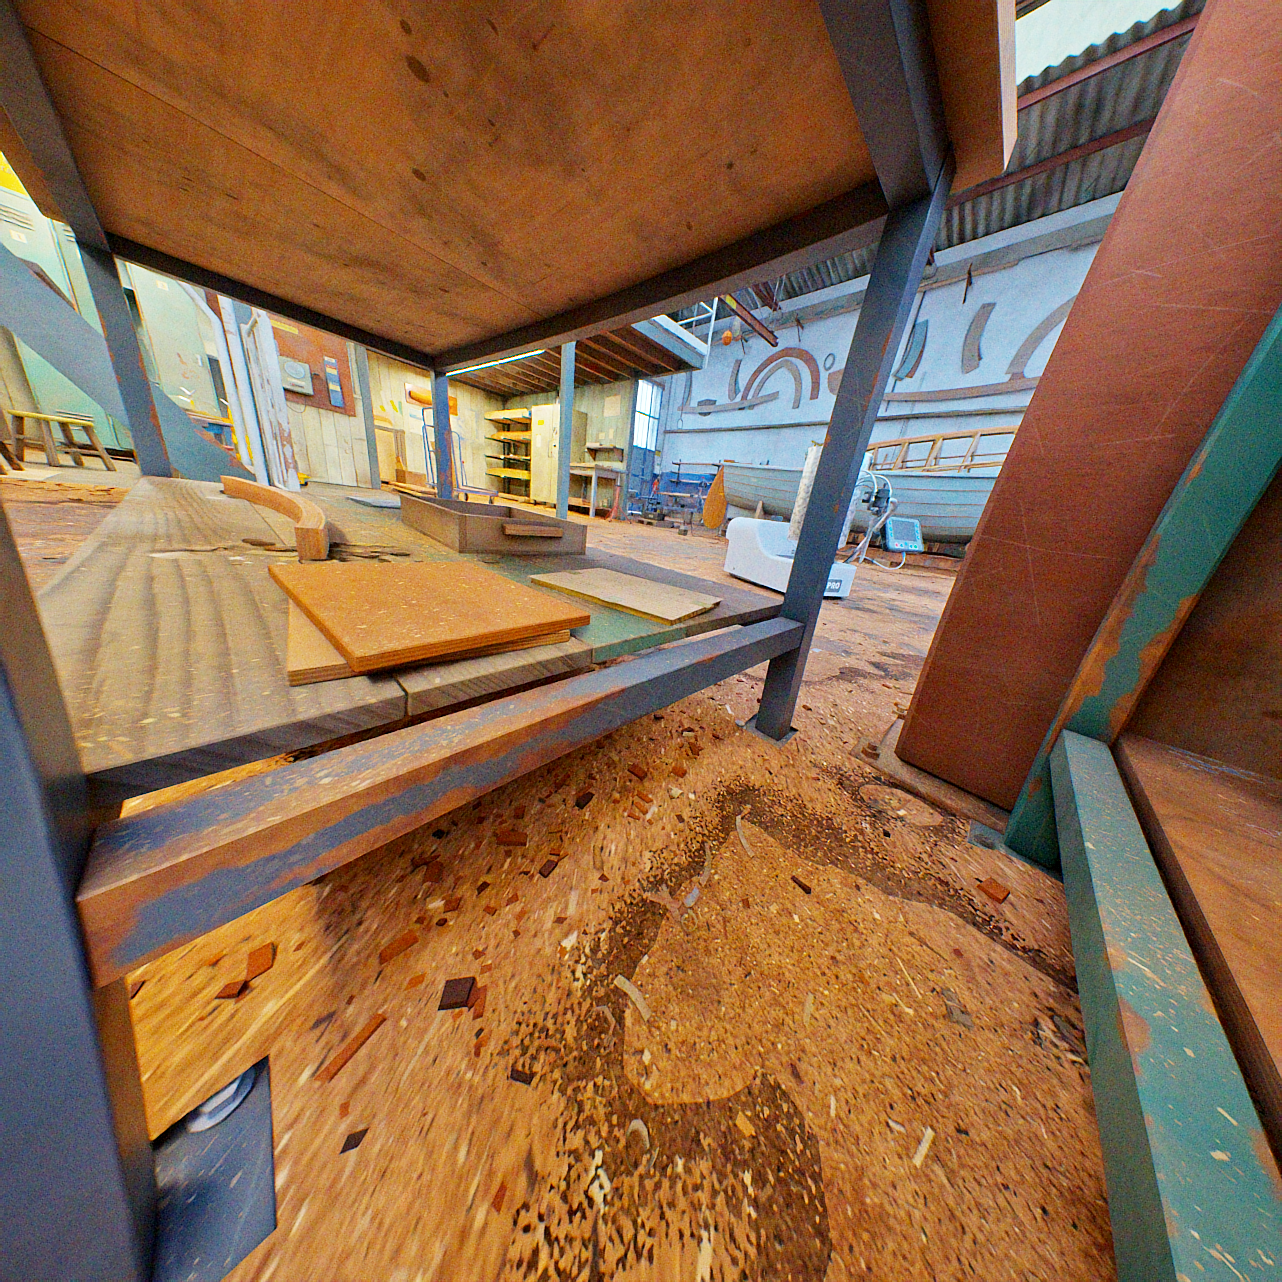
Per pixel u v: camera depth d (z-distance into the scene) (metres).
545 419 6.921
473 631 0.288
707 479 12.378
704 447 12.339
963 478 3.648
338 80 0.494
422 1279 0.210
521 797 0.457
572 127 0.487
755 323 7.170
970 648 0.570
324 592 0.332
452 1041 0.279
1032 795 0.493
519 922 0.337
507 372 7.287
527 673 0.303
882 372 0.515
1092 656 0.449
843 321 9.420
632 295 0.778
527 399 8.296
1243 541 0.449
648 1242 0.226
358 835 0.200
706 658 0.406
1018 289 7.571
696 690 0.409
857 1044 0.314
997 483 0.539
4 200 3.251
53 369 3.515
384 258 0.853
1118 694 0.440
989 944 0.403
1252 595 0.449
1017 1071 0.320
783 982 0.340
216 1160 0.237
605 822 0.450
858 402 0.524
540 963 0.323
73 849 0.148
